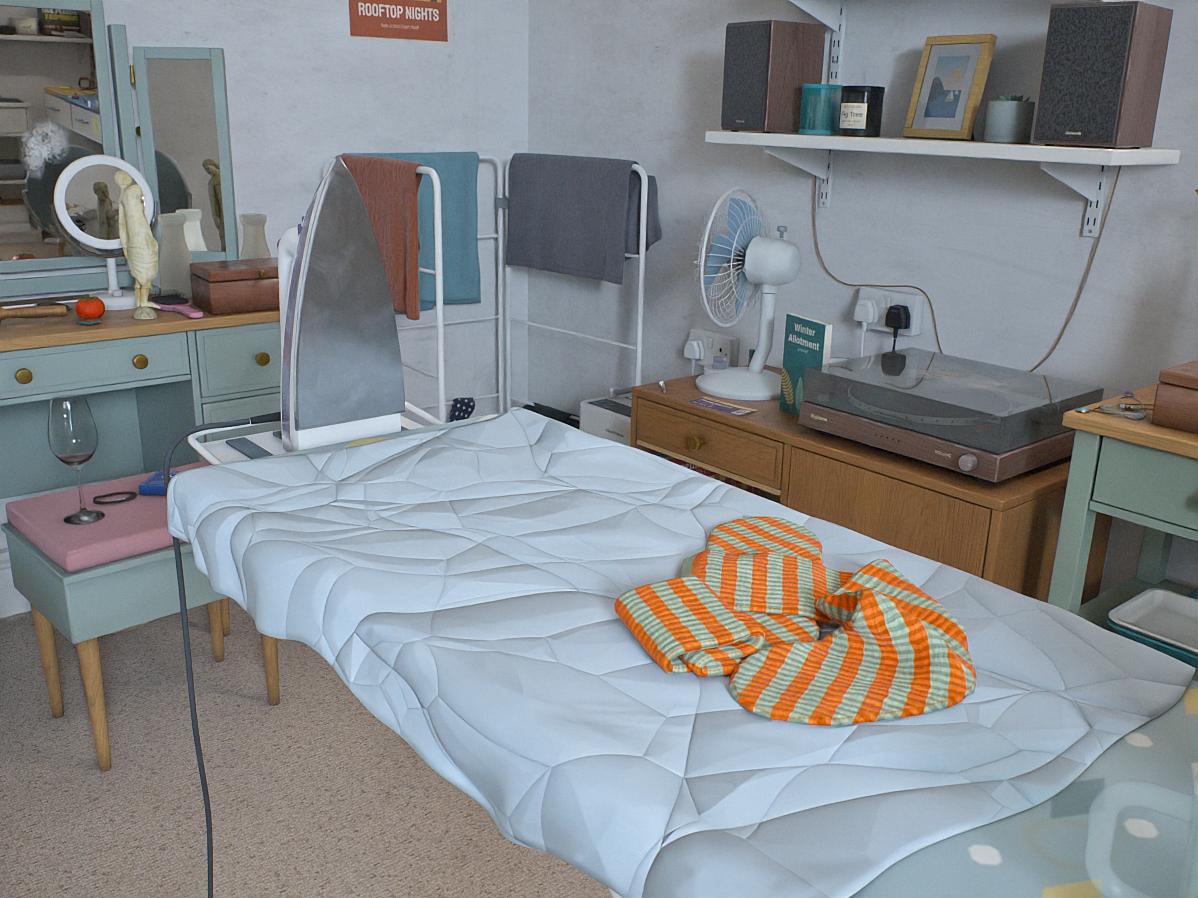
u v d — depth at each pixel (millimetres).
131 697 2244
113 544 1869
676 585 697
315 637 717
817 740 568
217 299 2292
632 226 2763
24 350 2062
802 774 541
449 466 992
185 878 1723
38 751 2048
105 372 2167
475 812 1907
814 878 460
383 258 2553
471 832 1854
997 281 2120
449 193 2979
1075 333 2016
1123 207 1905
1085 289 1985
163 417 2493
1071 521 1650
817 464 1984
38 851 1773
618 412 2592
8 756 2029
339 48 2768
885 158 2267
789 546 811
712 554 768
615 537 834
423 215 2956
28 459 2515
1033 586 1846
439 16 2922
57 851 1775
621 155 2903
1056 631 694
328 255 1016
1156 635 1621
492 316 3194
